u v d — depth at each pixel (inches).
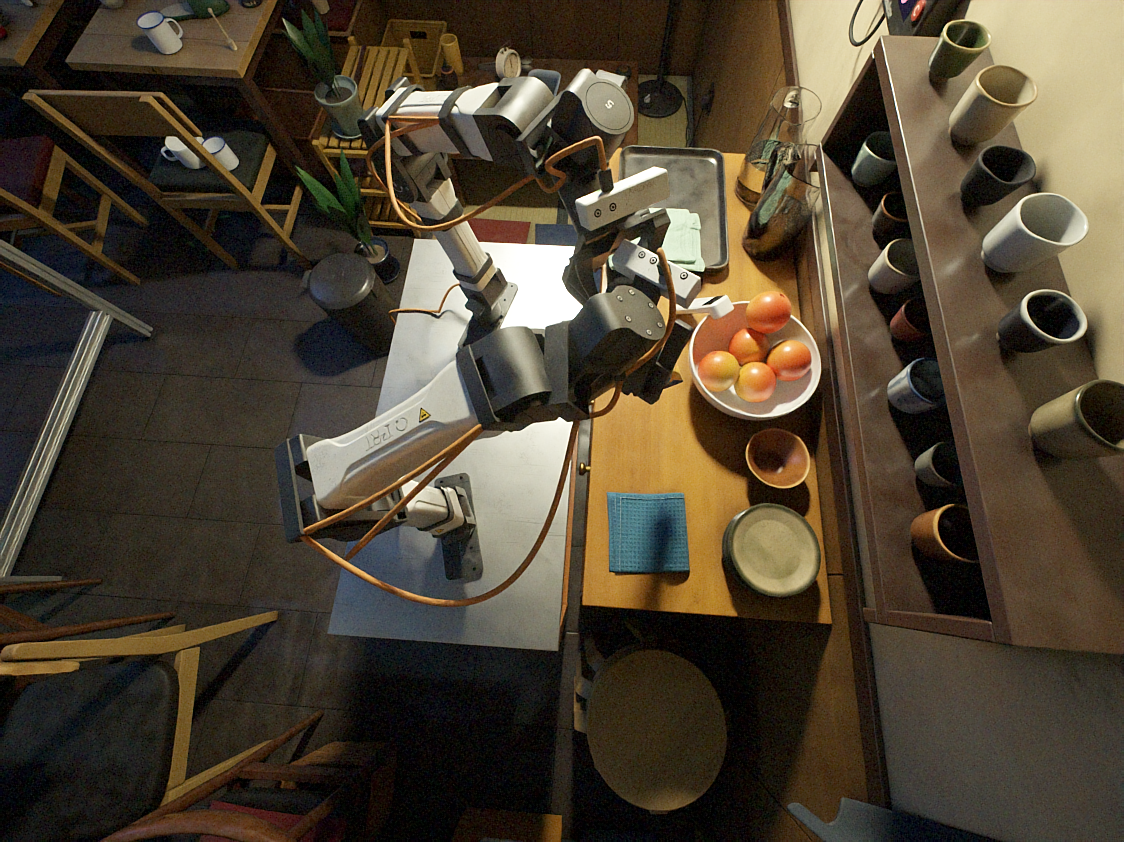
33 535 65.56
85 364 65.71
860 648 26.72
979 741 19.13
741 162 43.53
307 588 62.99
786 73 43.59
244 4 60.19
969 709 19.71
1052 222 15.94
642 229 19.37
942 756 20.96
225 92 89.30
